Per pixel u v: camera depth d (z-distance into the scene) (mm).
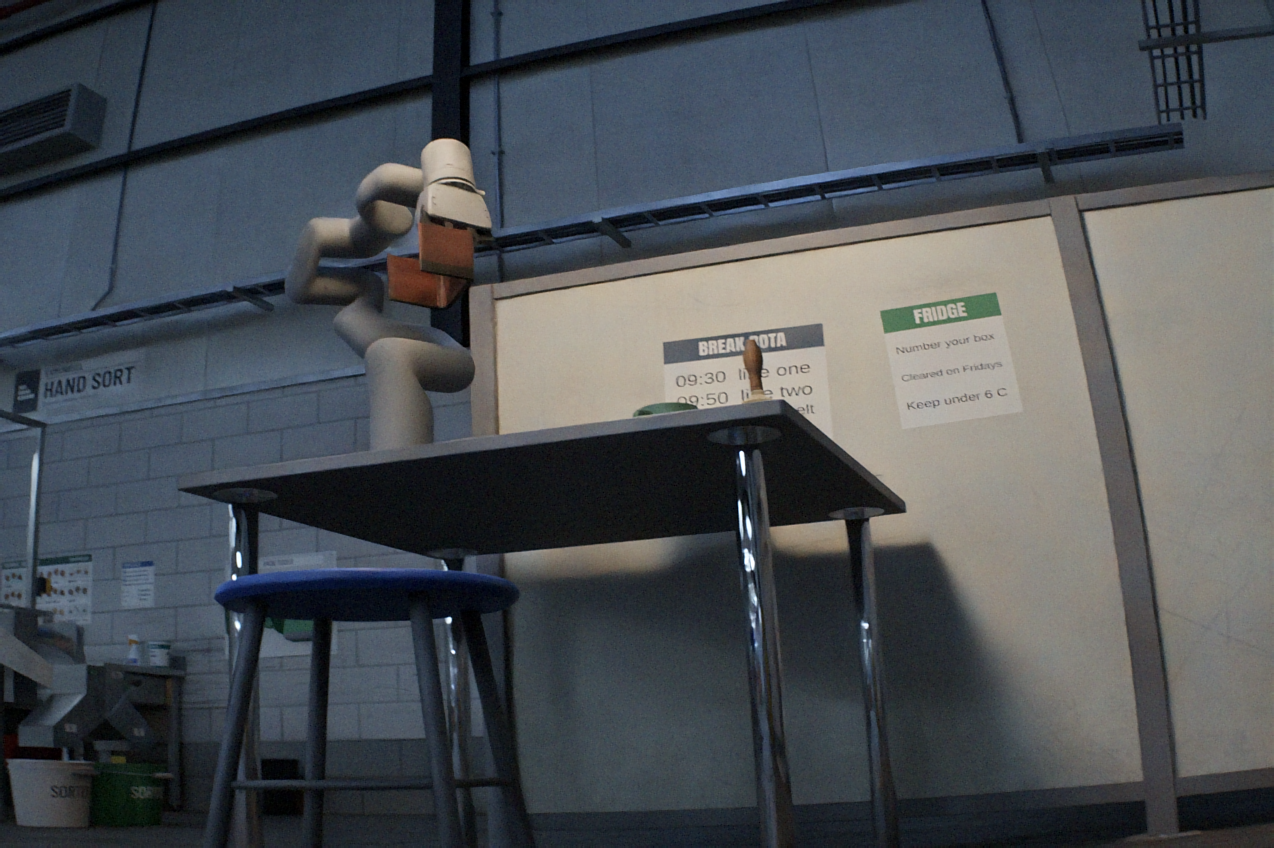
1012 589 2305
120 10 8448
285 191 7375
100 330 7386
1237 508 2210
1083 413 2353
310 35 7713
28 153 8030
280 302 7140
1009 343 2437
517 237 6448
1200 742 2114
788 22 6607
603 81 6871
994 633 2292
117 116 8089
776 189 5981
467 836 2333
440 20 7247
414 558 6402
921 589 2359
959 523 2372
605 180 6676
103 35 8426
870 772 2138
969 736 2252
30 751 4473
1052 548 2302
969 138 6084
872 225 2588
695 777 2392
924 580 2362
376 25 7551
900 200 6109
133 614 6874
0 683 4357
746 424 1693
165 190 7715
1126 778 2138
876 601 2228
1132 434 2311
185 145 7767
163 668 6490
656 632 2501
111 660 6789
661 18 6876
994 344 2446
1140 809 2989
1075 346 2393
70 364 7552
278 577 1354
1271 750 2067
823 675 2372
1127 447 2294
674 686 2458
